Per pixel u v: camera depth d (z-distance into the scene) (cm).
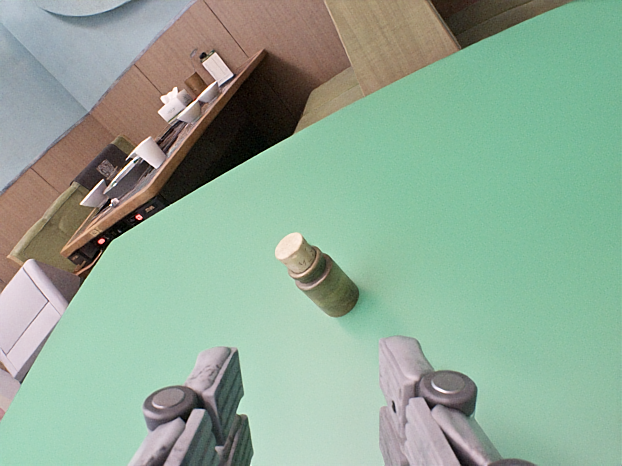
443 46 48.7
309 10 160.7
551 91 28.3
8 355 96.5
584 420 12.7
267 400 24.8
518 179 24.5
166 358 36.8
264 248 40.2
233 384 10.4
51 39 191.0
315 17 162.8
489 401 16.1
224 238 48.9
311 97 172.1
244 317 33.5
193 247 53.7
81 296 78.8
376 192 34.5
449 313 21.0
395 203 31.5
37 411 50.0
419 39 48.7
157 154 104.8
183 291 45.5
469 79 38.5
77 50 195.7
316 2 157.2
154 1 168.3
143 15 175.0
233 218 51.8
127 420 33.2
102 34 186.0
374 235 30.3
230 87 139.8
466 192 27.0
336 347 24.5
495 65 37.2
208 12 168.4
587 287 16.5
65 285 113.5
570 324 15.9
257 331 30.9
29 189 182.5
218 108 129.0
